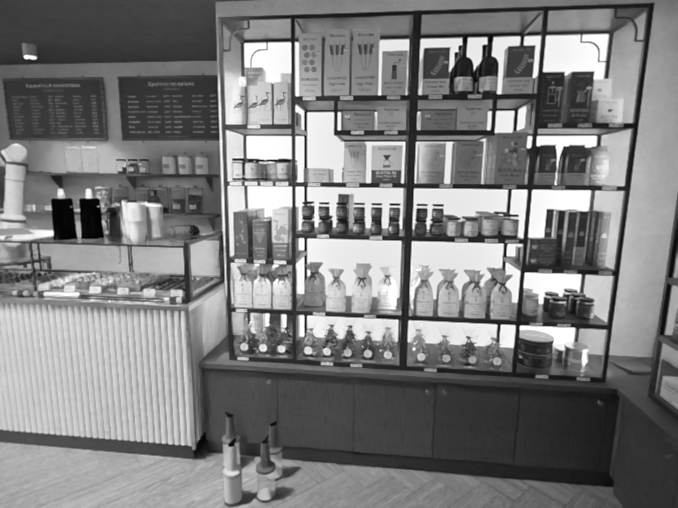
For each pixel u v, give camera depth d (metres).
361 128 2.053
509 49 1.922
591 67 2.192
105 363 2.302
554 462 2.169
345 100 2.028
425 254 2.453
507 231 2.062
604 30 2.130
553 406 2.120
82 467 2.291
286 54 2.354
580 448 2.141
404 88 2.000
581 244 2.120
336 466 2.323
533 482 2.217
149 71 3.639
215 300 2.547
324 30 2.176
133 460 2.353
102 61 3.621
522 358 2.231
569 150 2.006
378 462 2.316
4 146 3.909
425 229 2.108
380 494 2.119
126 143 3.771
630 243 2.346
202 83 3.593
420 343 2.219
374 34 1.975
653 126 2.235
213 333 2.538
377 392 2.215
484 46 2.062
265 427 2.326
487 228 2.070
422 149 2.114
